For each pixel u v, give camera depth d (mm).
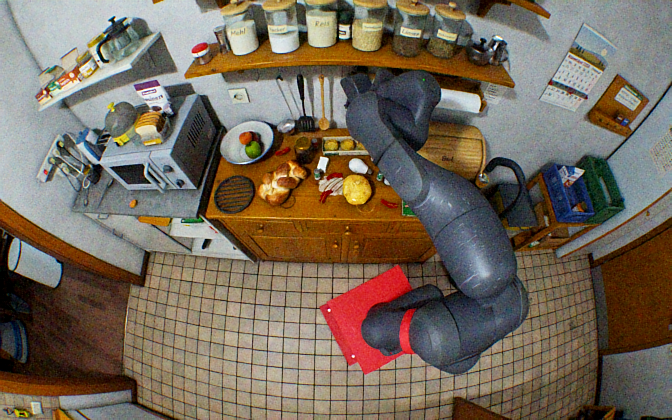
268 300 1645
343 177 1066
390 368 1437
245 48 663
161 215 944
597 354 1244
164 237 1358
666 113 484
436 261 1764
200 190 995
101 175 1049
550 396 1175
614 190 1072
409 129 470
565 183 1296
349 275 1728
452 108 875
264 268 1746
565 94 813
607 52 517
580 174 1180
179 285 1663
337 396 1355
